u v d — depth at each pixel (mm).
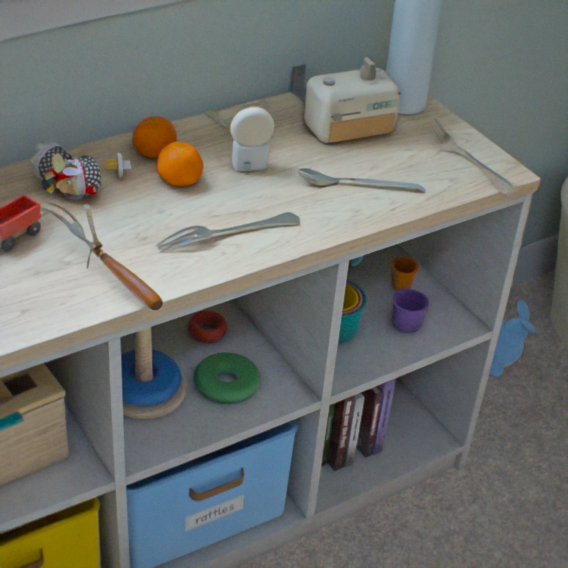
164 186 1527
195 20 1603
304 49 1749
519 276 2432
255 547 1791
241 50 1682
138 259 1396
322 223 1485
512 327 2179
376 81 1631
